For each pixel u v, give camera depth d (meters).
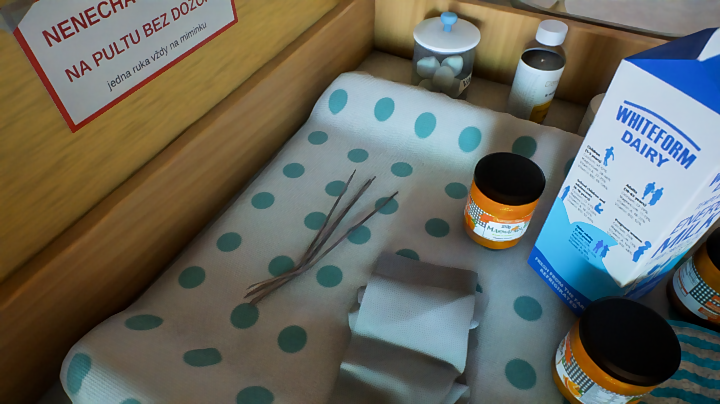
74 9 0.329
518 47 0.651
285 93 0.573
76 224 0.385
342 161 0.558
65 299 0.383
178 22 0.415
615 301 0.338
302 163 0.557
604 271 0.365
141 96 0.409
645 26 0.693
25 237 0.358
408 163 0.554
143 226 0.434
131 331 0.387
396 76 0.721
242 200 0.522
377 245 0.474
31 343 0.368
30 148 0.337
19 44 0.305
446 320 0.373
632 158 0.305
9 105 0.314
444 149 0.553
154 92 0.420
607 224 0.345
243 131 0.523
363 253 0.468
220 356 0.395
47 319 0.374
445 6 0.662
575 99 0.663
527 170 0.431
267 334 0.410
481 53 0.684
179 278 0.450
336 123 0.602
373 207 0.509
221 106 0.492
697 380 0.352
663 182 0.291
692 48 0.270
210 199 0.512
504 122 0.539
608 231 0.346
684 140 0.269
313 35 0.590
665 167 0.286
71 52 0.337
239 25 0.490
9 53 0.302
